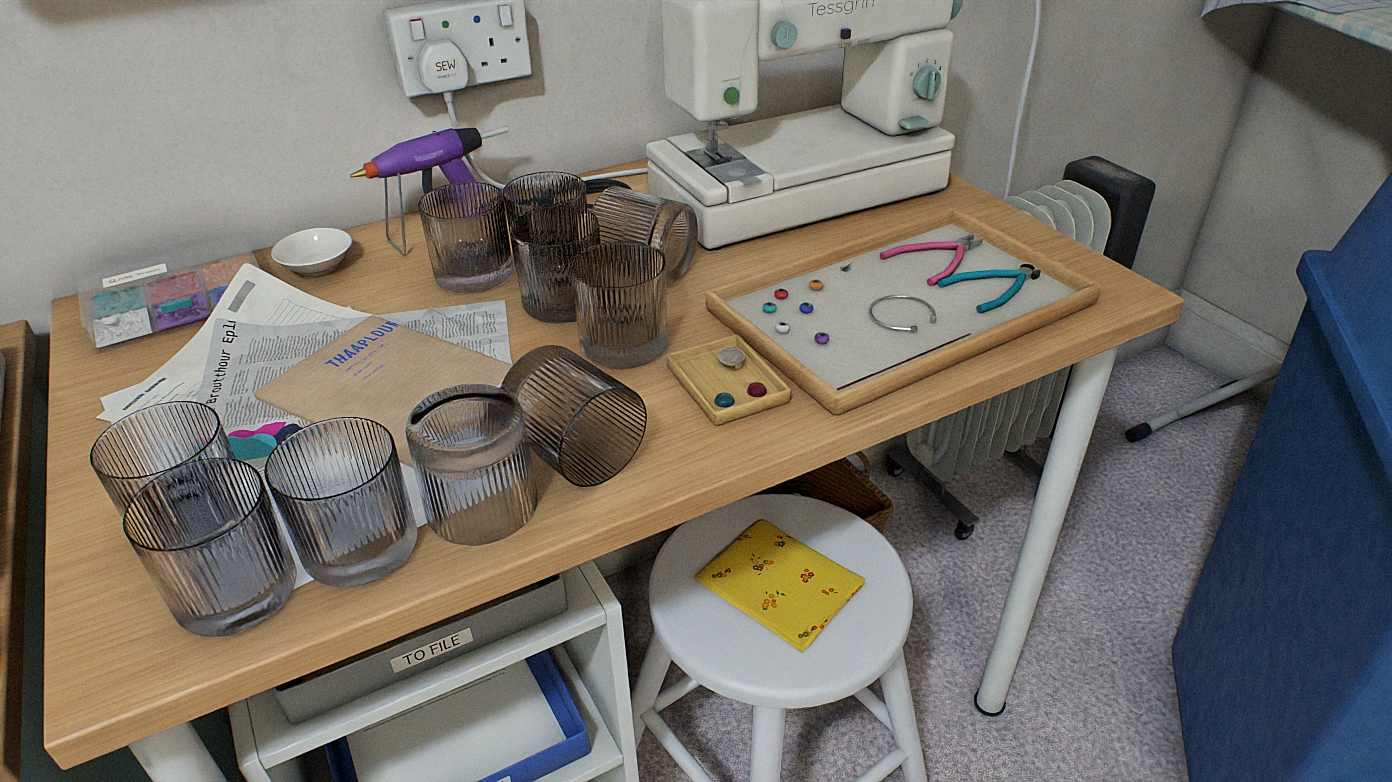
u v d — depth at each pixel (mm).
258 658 596
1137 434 1871
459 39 991
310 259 1002
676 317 914
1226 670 1200
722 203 990
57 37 843
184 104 927
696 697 1423
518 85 1090
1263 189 1860
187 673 586
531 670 1081
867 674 928
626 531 699
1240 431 1911
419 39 967
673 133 1230
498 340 883
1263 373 1722
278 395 811
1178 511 1728
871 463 1835
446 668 803
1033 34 1455
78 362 866
